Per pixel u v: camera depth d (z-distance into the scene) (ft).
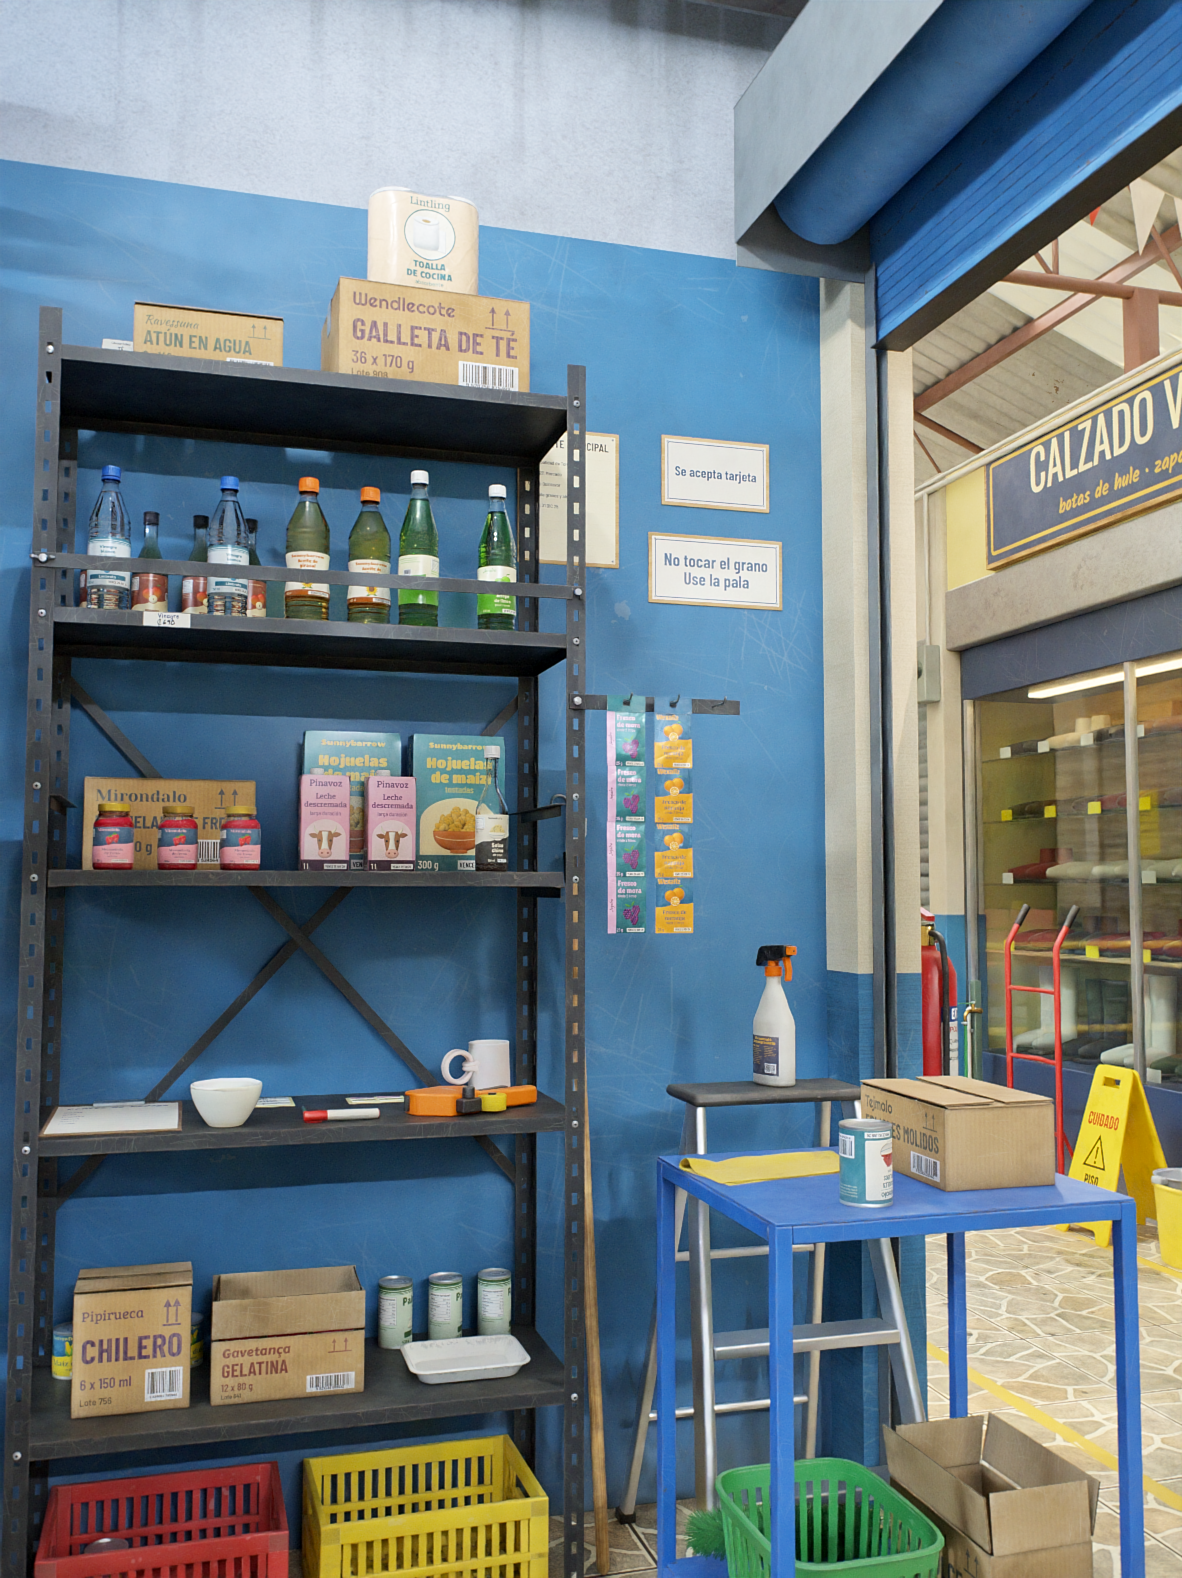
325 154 9.438
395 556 9.386
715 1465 7.708
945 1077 7.530
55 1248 8.502
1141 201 11.831
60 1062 8.582
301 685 9.151
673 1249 7.373
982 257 8.586
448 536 9.499
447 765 9.023
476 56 9.791
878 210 9.869
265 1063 8.924
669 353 10.052
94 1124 7.700
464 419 8.793
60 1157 8.545
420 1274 9.110
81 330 8.911
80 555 7.508
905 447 9.985
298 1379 7.824
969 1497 6.430
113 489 8.900
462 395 8.200
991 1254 15.838
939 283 9.070
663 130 10.159
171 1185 8.715
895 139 8.439
